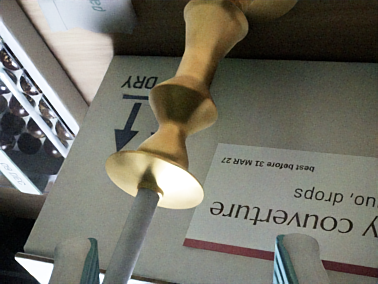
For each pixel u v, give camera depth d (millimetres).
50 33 530
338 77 438
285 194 399
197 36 362
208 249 393
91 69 555
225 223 400
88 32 514
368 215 374
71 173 462
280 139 424
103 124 479
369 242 364
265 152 421
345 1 406
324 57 454
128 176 324
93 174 455
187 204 334
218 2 365
